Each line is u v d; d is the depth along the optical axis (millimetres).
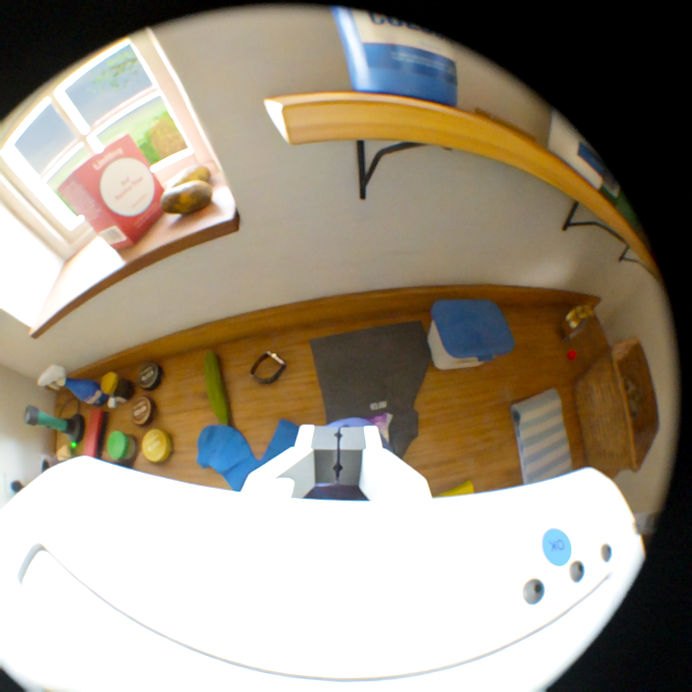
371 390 464
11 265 267
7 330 335
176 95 160
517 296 404
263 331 551
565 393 338
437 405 426
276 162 206
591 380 249
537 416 340
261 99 117
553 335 385
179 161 329
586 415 273
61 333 433
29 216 253
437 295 442
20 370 521
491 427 383
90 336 479
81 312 392
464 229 282
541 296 380
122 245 315
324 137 59
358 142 170
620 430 140
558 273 297
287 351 531
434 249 341
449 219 271
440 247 334
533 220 200
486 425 388
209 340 560
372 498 77
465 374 429
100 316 424
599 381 217
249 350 553
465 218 259
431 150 161
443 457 394
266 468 73
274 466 74
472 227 273
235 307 487
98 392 565
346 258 378
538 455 324
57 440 636
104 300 383
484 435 383
